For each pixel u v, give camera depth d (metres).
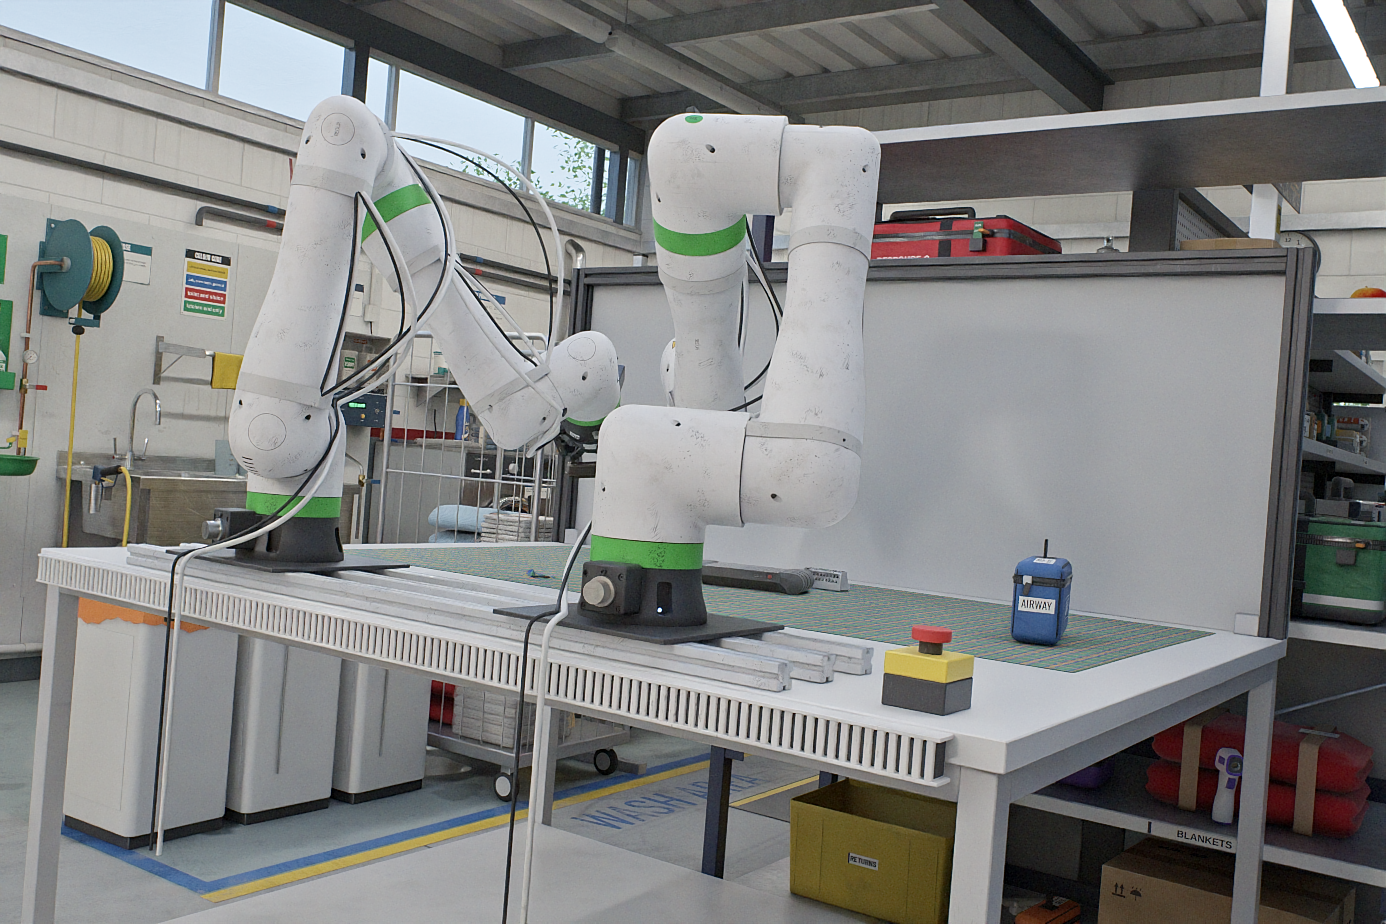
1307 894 2.513
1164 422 2.341
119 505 5.163
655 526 1.463
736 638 1.457
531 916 2.478
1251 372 2.259
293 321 1.680
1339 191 6.130
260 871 3.269
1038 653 1.750
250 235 6.073
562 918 2.481
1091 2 6.062
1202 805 2.517
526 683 1.435
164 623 3.381
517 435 1.916
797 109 7.918
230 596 1.752
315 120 1.695
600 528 1.490
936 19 6.448
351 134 1.694
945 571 2.574
